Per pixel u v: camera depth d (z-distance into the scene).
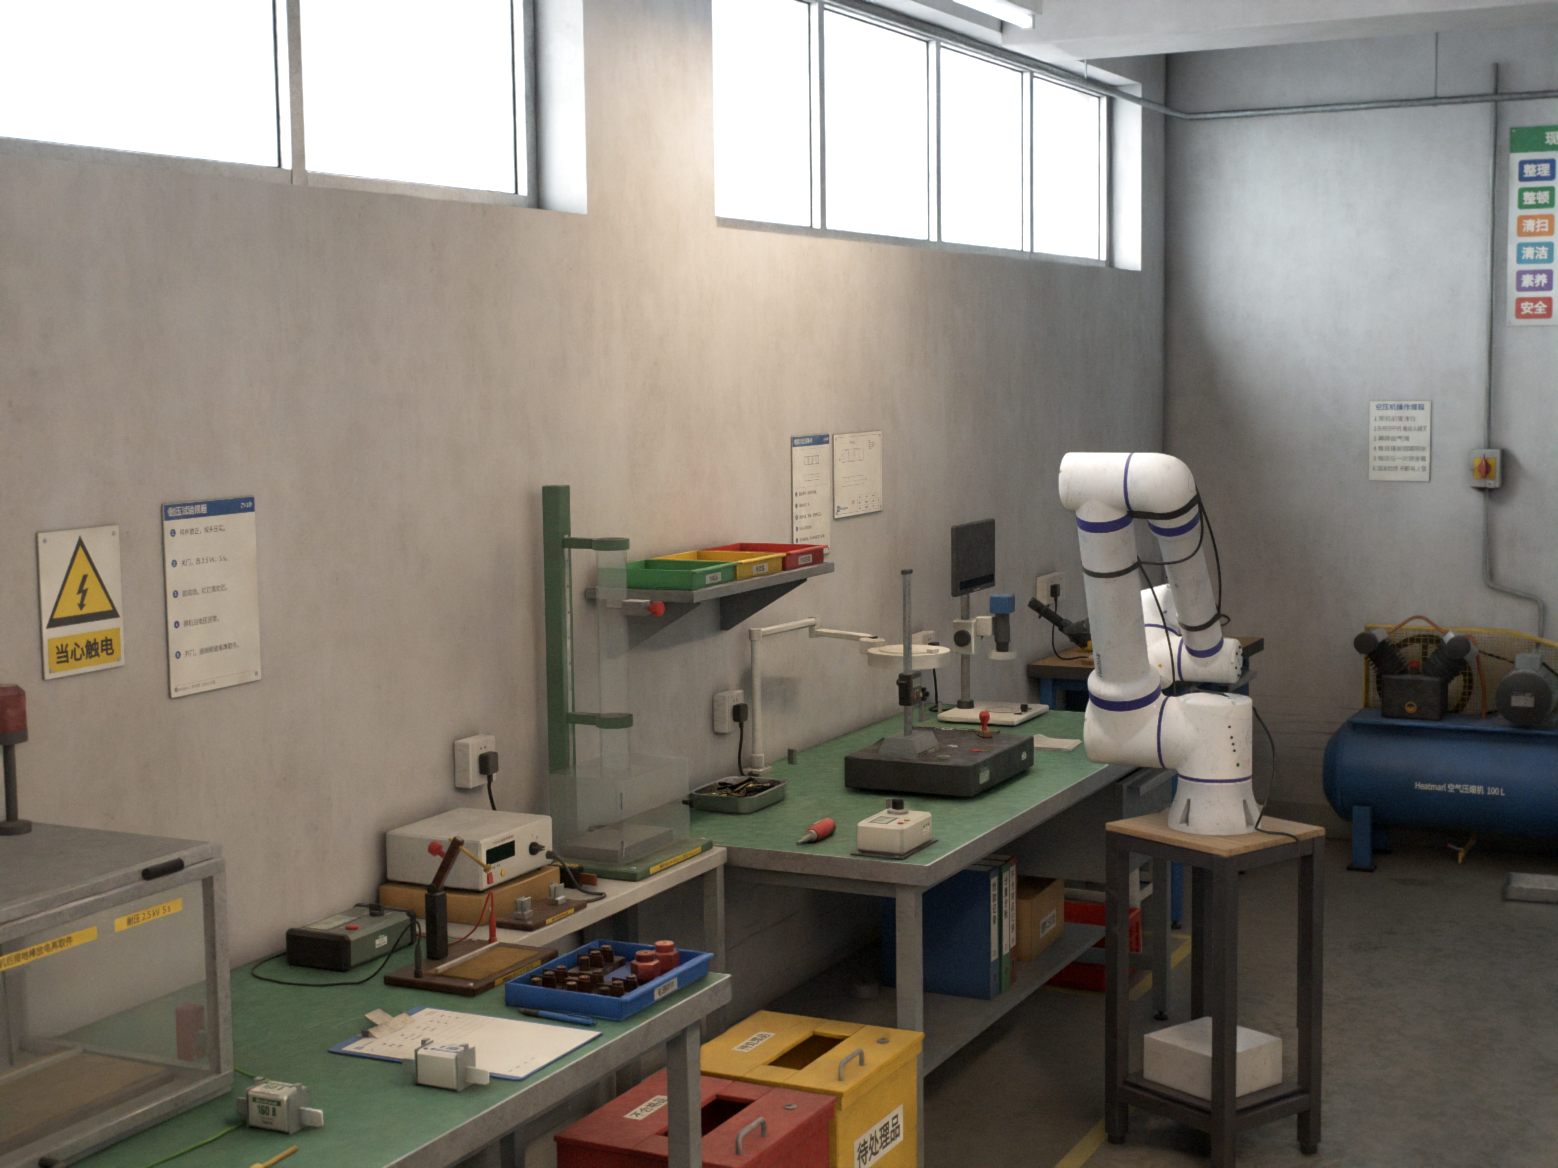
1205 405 7.930
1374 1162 4.718
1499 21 6.012
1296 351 7.763
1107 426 7.404
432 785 3.941
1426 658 7.533
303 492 3.586
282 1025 3.158
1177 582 4.647
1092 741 4.772
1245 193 7.791
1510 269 7.407
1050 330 6.853
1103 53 6.546
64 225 3.090
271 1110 2.715
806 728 5.347
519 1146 3.642
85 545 3.142
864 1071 3.892
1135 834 4.723
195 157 3.529
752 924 5.118
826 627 5.431
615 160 4.442
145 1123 2.733
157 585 3.285
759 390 5.057
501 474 4.107
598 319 4.403
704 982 3.348
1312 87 7.649
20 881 2.646
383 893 3.783
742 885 5.064
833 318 5.407
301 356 3.569
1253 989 6.011
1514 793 7.113
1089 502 4.512
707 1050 4.022
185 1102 2.777
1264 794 7.971
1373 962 6.261
